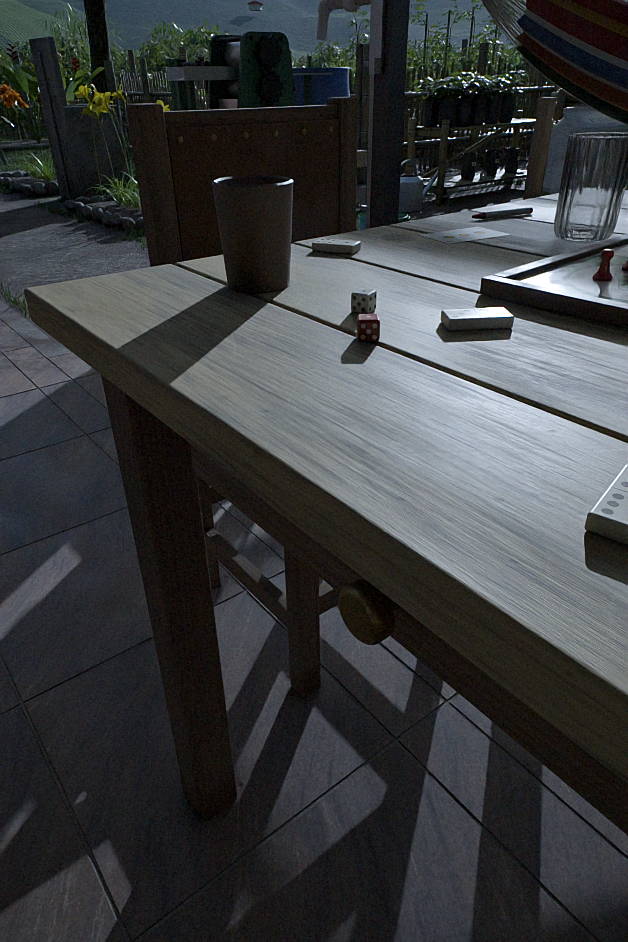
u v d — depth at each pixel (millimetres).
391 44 2724
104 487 1694
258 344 448
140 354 434
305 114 1046
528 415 346
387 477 294
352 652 1189
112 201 5380
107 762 1007
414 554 247
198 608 742
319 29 3016
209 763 875
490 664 230
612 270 563
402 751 1013
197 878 860
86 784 977
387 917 818
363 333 444
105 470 1769
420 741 1028
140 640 1224
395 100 2847
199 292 562
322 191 1116
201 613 749
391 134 2906
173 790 965
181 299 545
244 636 1228
